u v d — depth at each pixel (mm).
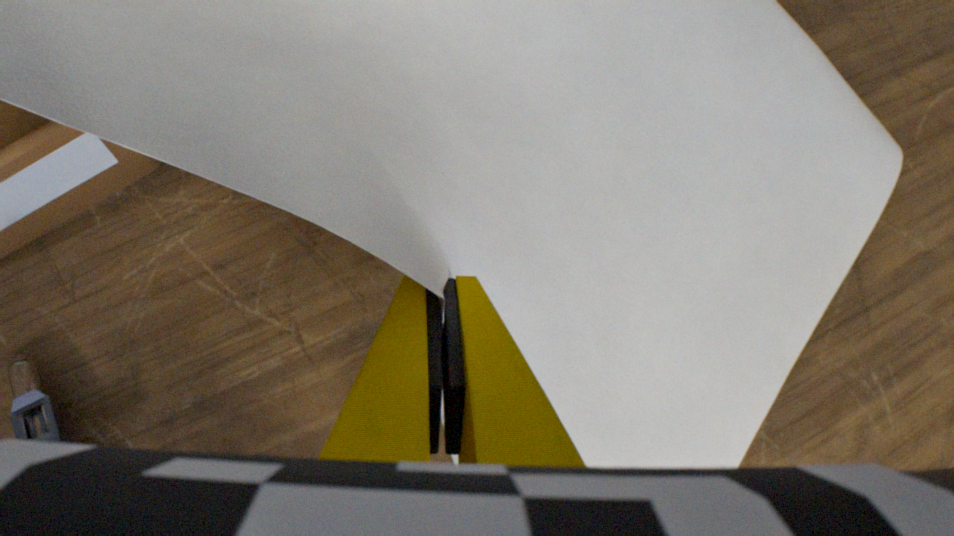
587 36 183
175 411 213
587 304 171
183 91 132
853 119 179
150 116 125
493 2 181
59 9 140
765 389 183
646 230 181
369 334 211
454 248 142
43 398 206
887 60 206
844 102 179
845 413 192
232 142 124
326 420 209
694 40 181
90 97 125
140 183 225
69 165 197
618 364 172
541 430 89
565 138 181
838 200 181
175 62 138
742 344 183
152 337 217
